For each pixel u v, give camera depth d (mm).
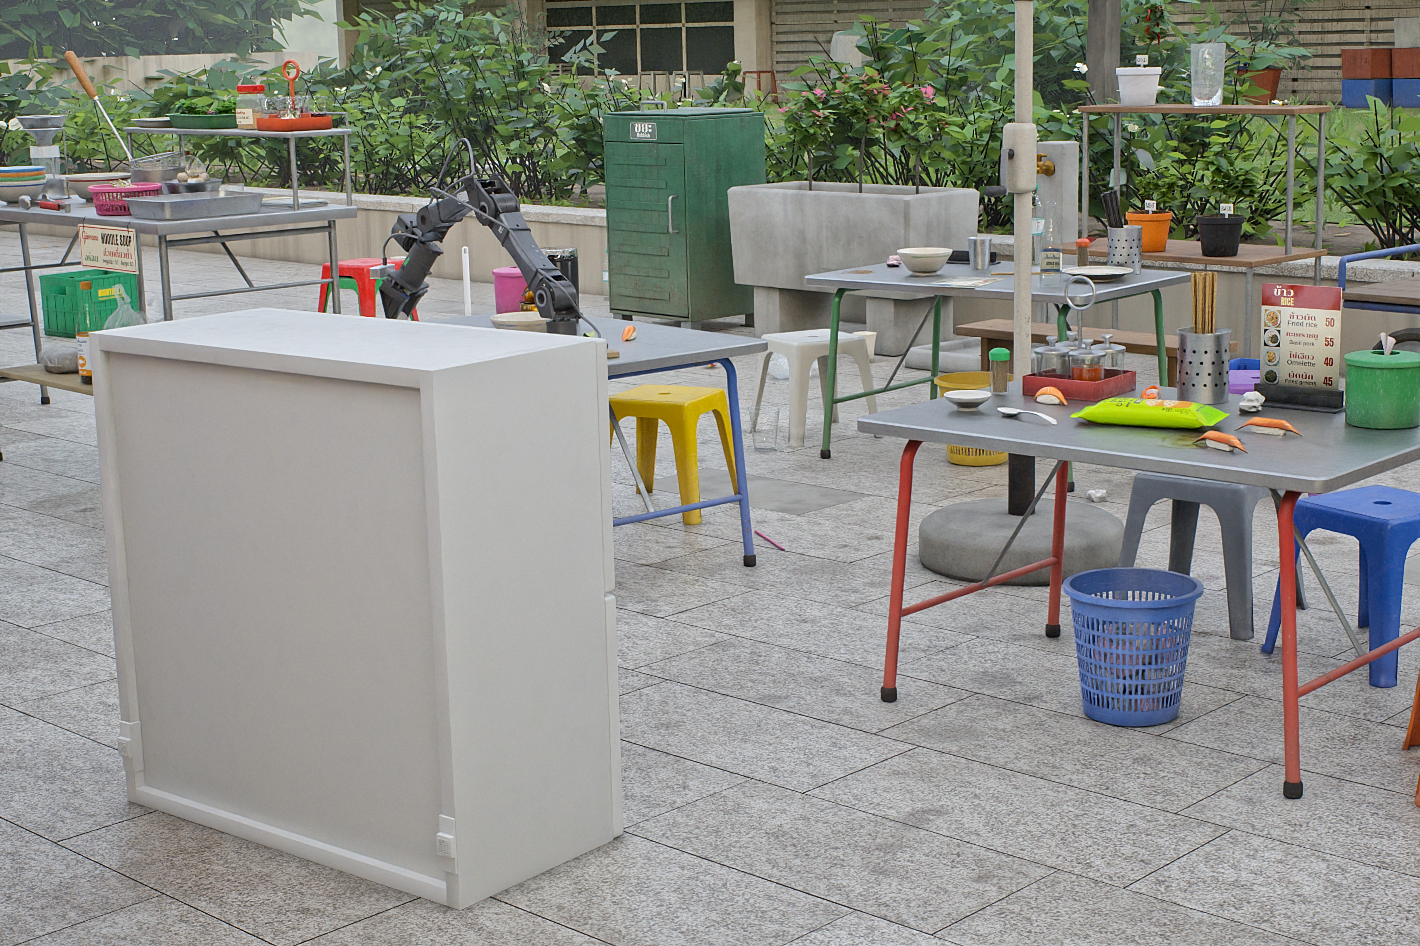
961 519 4809
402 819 3056
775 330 8372
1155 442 3489
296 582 3113
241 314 3473
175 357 3172
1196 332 3851
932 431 3662
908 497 3779
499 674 2996
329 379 2990
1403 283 6325
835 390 6589
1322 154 6864
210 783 3332
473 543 2927
